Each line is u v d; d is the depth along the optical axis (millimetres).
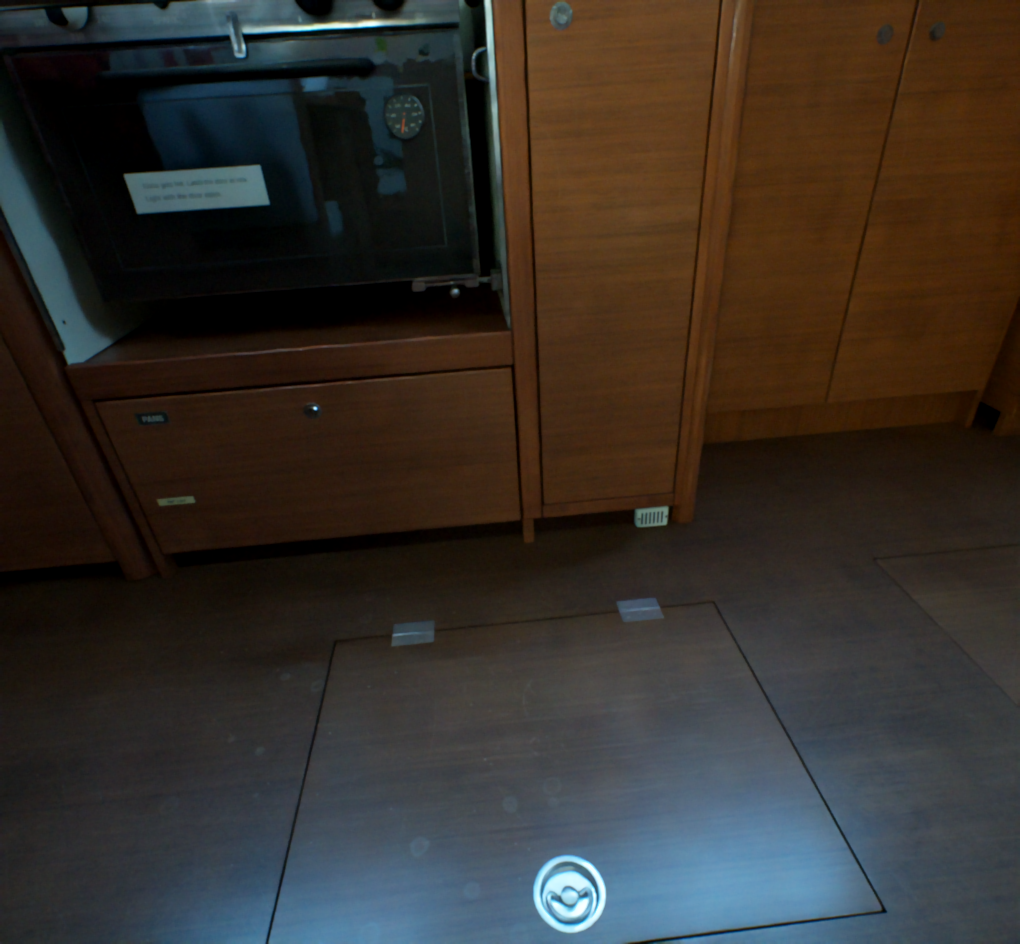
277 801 664
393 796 661
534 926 546
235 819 649
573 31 678
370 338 890
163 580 1016
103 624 930
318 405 882
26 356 812
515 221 774
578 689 772
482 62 895
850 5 907
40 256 797
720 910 549
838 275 1120
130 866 613
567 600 916
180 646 879
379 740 724
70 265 856
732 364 1194
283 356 839
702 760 677
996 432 1280
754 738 697
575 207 774
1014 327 1214
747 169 1013
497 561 1008
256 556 1048
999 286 1158
